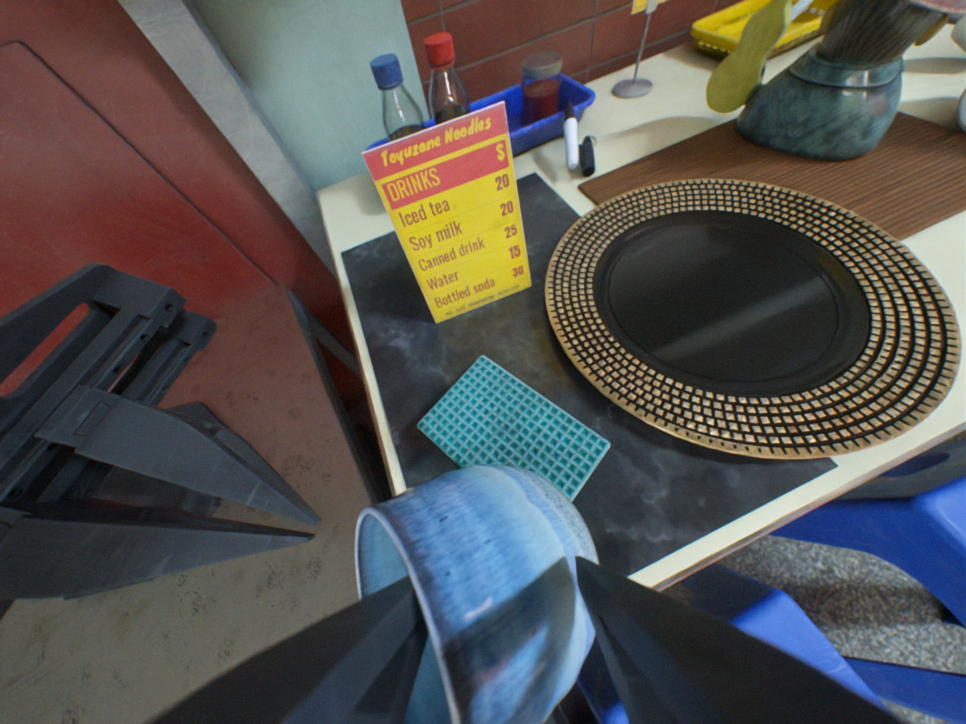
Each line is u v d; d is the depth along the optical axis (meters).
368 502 0.327
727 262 0.285
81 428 0.105
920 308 0.229
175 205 0.425
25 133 0.331
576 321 0.271
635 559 0.195
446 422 0.234
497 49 0.459
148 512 0.129
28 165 0.349
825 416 0.206
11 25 0.286
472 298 0.302
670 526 0.200
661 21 0.513
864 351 0.223
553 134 0.423
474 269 0.284
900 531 0.418
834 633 0.665
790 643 0.351
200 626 0.295
